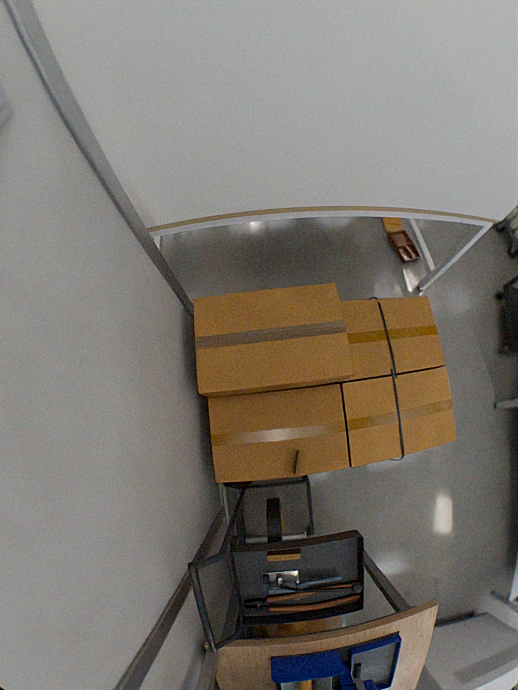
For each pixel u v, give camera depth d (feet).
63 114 0.884
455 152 1.929
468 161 2.008
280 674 1.222
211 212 2.828
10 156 0.633
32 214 0.881
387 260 6.026
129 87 1.210
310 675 1.161
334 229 6.272
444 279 5.896
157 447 2.241
